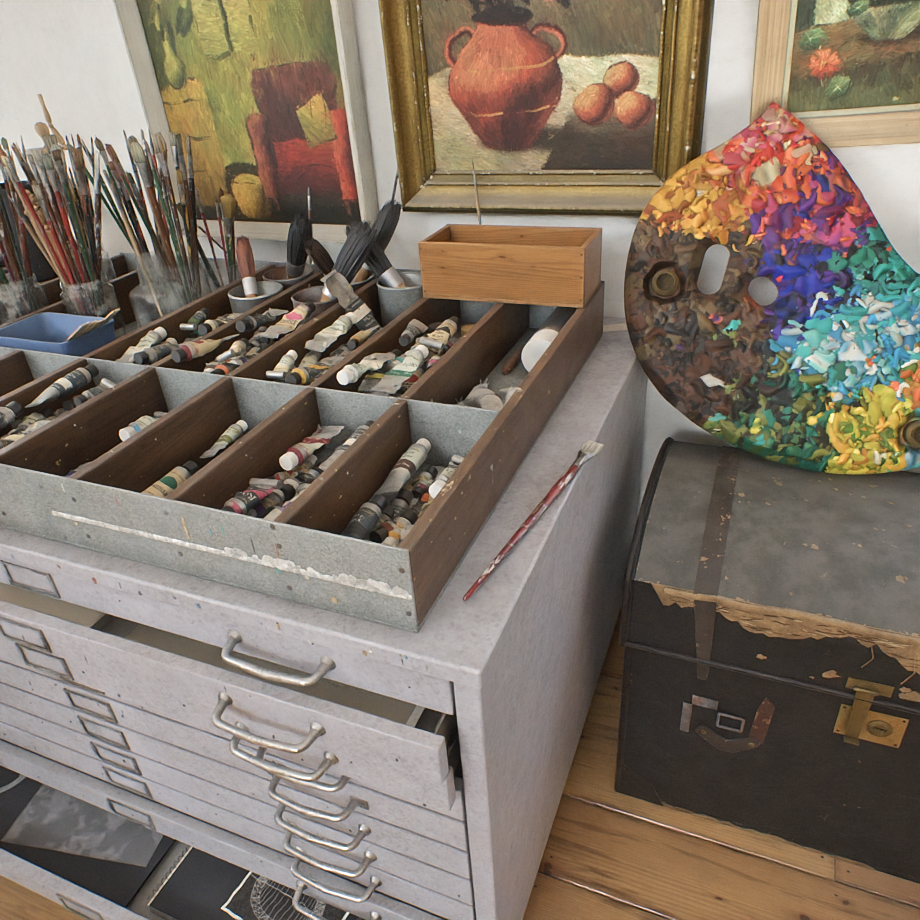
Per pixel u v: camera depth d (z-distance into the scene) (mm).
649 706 1186
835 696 1035
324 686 799
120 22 1440
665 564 1057
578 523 987
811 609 978
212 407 982
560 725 1087
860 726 1029
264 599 752
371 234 1245
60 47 1599
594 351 1244
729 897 1163
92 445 975
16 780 1252
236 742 800
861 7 1038
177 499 754
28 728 1142
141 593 800
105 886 1086
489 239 1274
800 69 1103
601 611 1303
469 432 901
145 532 784
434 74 1297
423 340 1061
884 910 1132
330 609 728
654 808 1301
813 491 1119
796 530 1051
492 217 1419
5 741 1260
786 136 1115
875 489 1115
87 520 813
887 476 1158
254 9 1357
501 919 903
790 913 1137
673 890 1178
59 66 1625
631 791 1308
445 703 699
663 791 1278
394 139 1353
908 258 1185
